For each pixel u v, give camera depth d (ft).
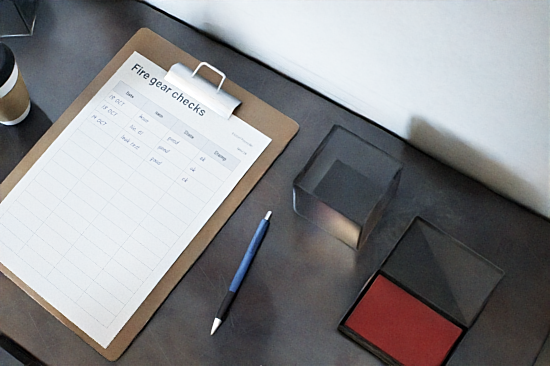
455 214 2.661
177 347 2.517
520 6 1.860
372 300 2.509
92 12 3.039
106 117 2.838
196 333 2.533
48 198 2.721
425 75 2.373
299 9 2.471
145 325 2.548
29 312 2.576
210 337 2.526
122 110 2.846
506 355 2.466
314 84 2.846
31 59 2.965
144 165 2.757
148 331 2.540
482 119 2.390
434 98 2.453
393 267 2.586
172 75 2.877
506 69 2.107
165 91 2.870
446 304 2.531
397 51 2.352
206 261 2.627
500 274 2.560
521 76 2.092
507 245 2.611
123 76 2.902
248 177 2.730
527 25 1.903
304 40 2.619
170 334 2.534
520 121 2.275
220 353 2.505
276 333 2.525
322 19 2.444
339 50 2.544
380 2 2.190
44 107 2.880
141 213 2.687
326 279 2.589
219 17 2.827
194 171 2.742
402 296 2.510
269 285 2.588
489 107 2.312
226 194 2.704
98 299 2.573
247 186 2.717
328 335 2.516
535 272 2.570
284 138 2.783
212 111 2.831
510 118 2.294
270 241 2.647
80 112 2.850
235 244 2.647
